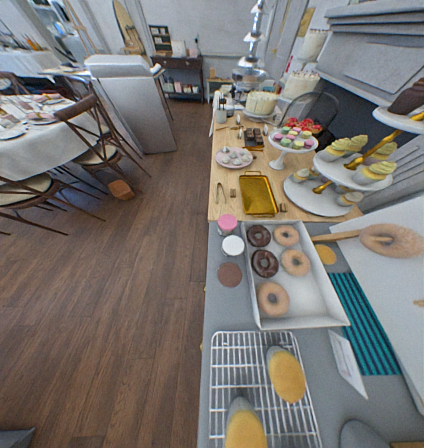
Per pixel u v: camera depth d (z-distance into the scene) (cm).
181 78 312.9
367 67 58.1
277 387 18.6
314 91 92.3
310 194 52.4
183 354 77.5
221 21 239.4
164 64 259.8
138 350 77.8
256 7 76.6
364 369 23.4
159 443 60.8
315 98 96.1
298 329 26.6
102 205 137.9
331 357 24.4
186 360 76.1
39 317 84.9
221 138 80.6
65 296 91.8
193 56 252.3
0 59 246.0
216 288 30.3
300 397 18.1
